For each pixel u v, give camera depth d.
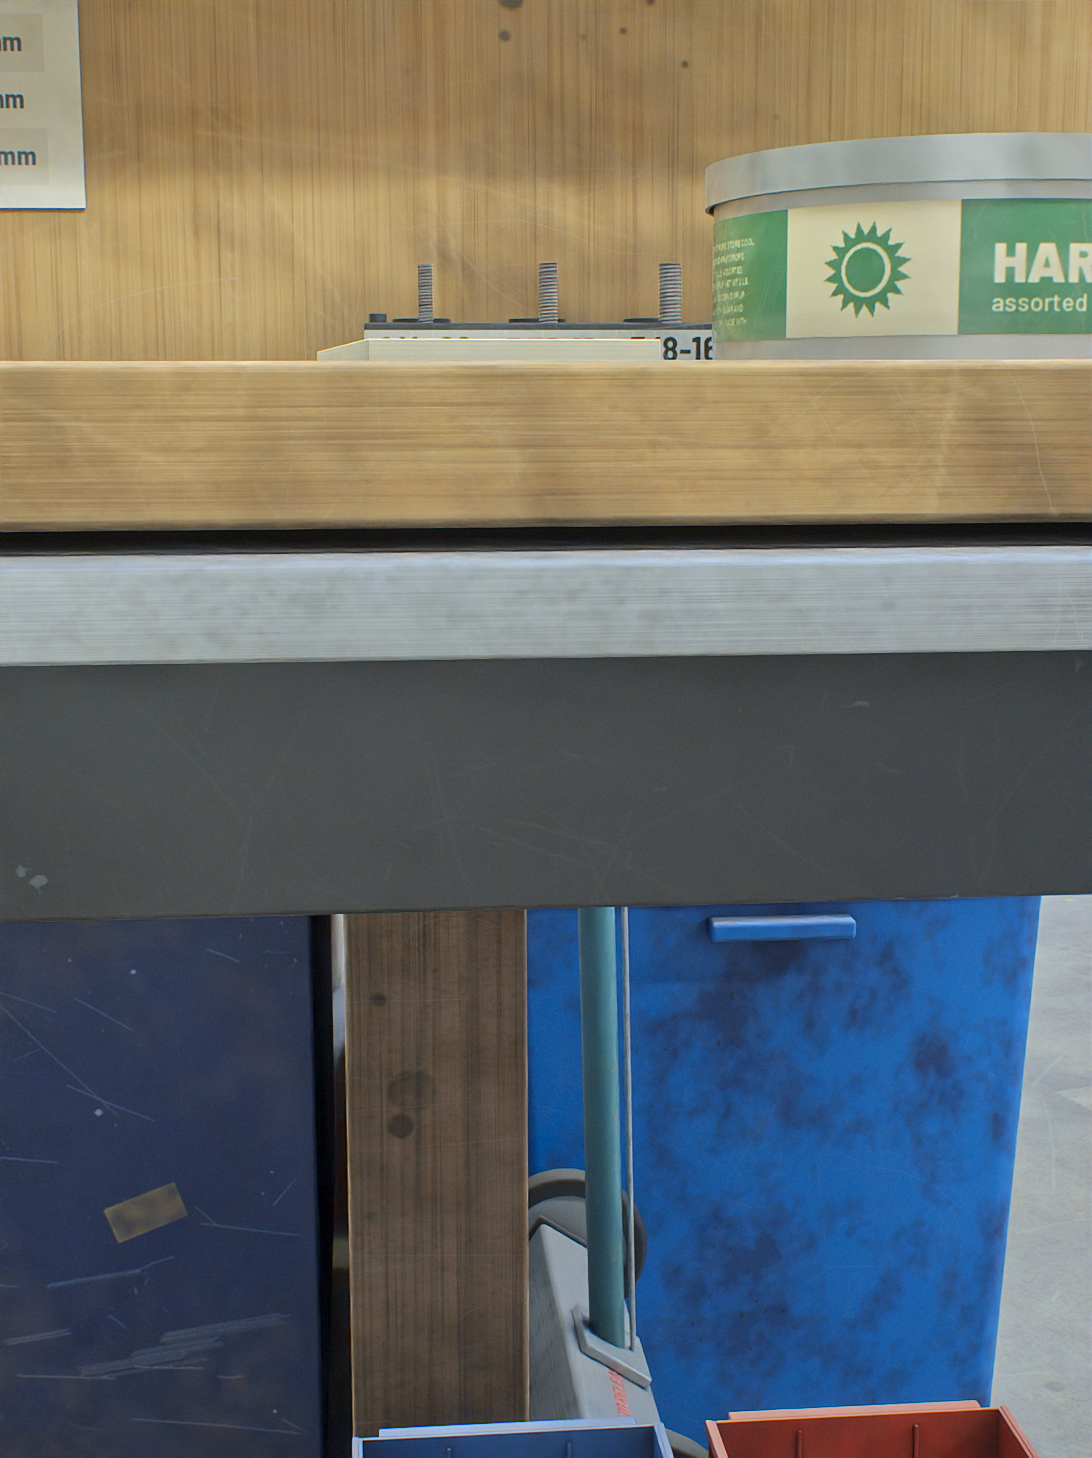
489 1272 1.016
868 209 0.555
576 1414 1.189
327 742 0.502
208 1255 1.356
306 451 0.480
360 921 0.981
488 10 0.882
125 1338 1.361
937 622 0.484
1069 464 0.498
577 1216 1.474
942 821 0.520
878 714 0.514
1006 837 0.522
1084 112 0.913
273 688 0.499
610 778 0.510
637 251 0.905
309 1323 1.371
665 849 0.514
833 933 1.500
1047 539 0.511
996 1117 1.568
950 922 1.532
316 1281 1.367
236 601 0.469
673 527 0.898
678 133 0.898
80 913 0.503
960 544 0.509
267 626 0.470
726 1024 1.532
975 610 0.485
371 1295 1.012
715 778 0.512
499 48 0.885
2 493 0.475
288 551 0.494
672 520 0.491
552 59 0.888
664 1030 1.529
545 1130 1.536
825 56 0.899
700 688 0.508
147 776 0.499
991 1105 1.566
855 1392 1.606
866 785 0.516
